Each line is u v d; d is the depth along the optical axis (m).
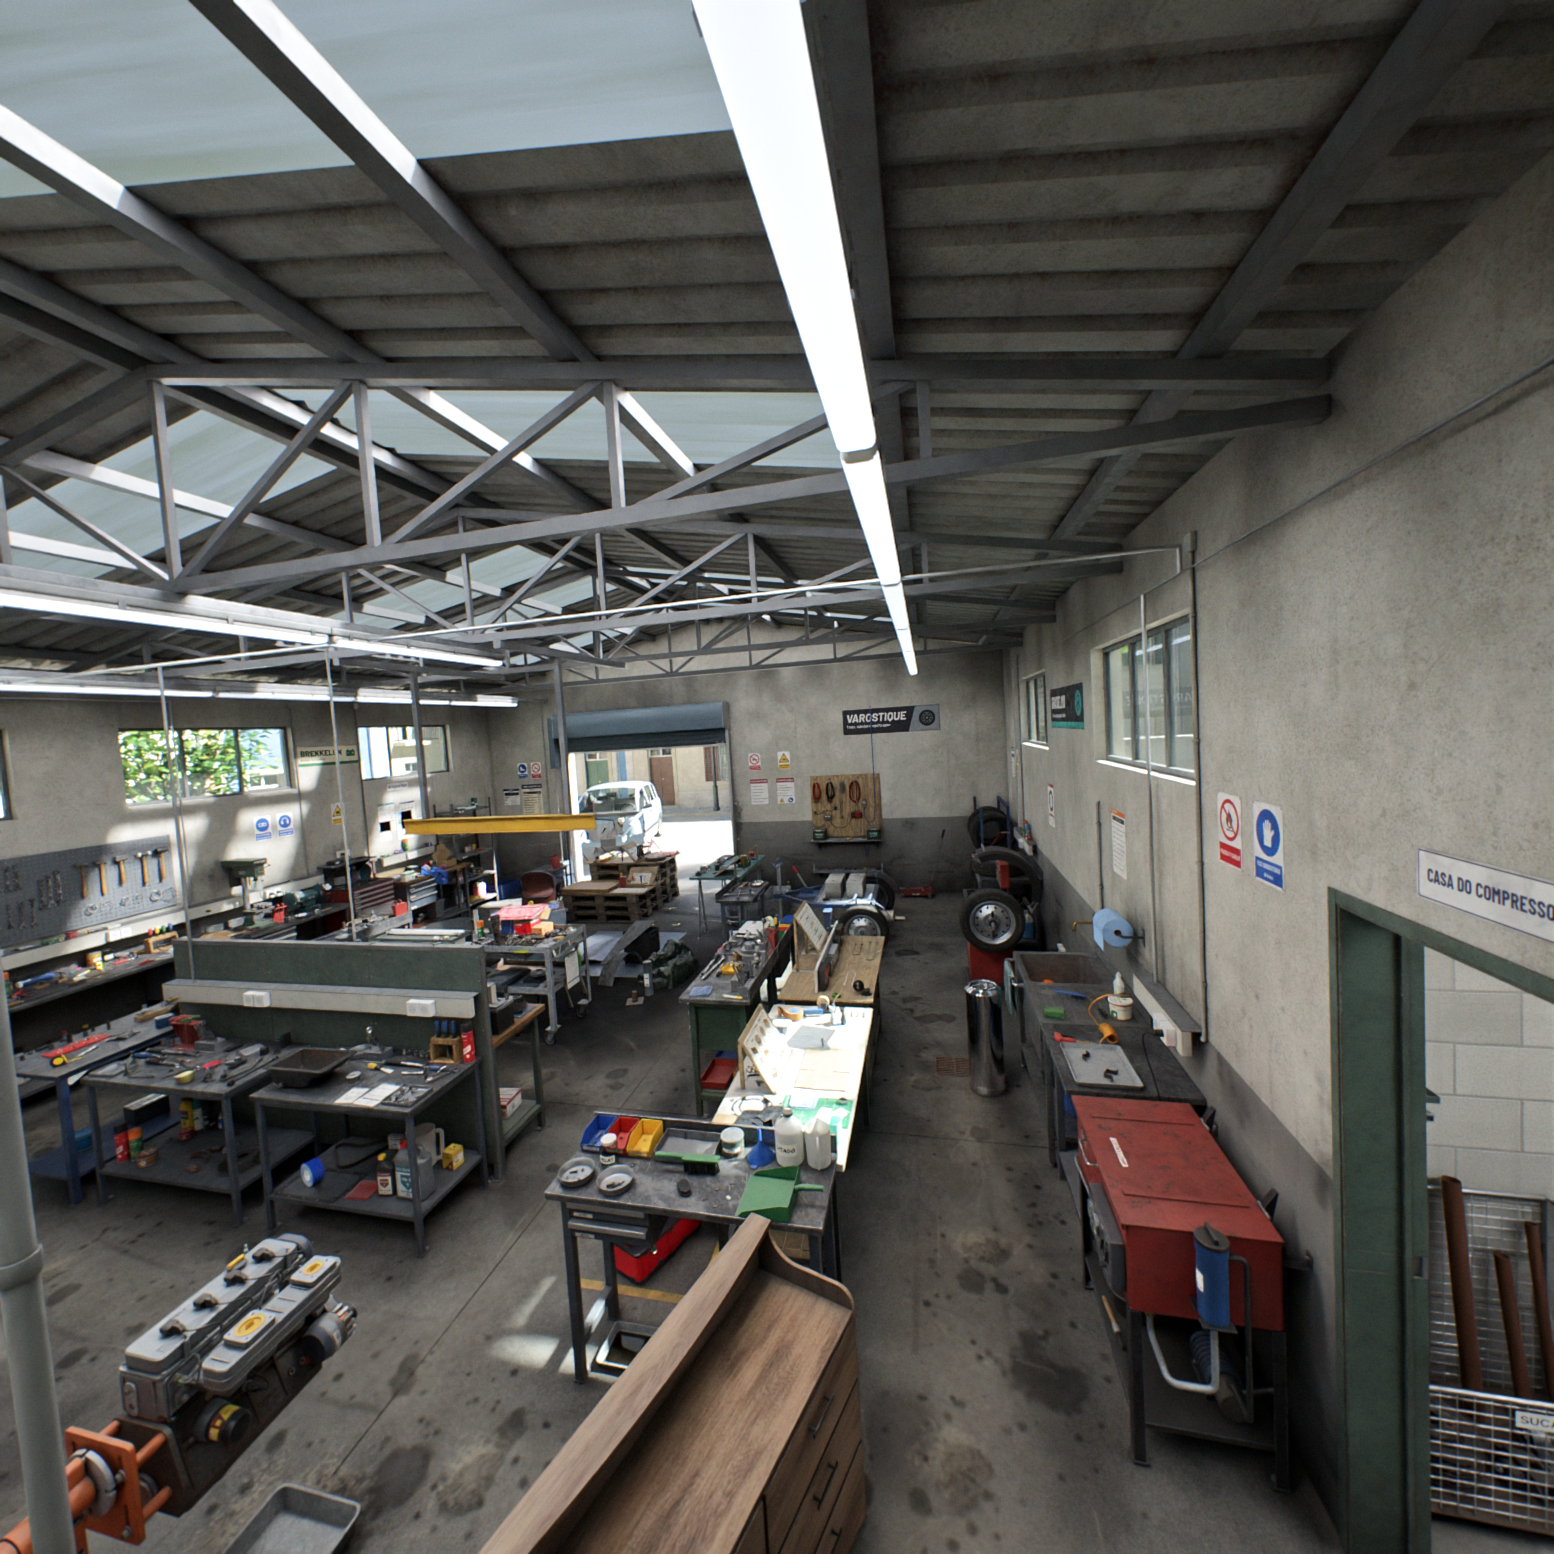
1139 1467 2.302
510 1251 3.467
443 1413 2.643
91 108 1.613
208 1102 4.405
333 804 8.688
